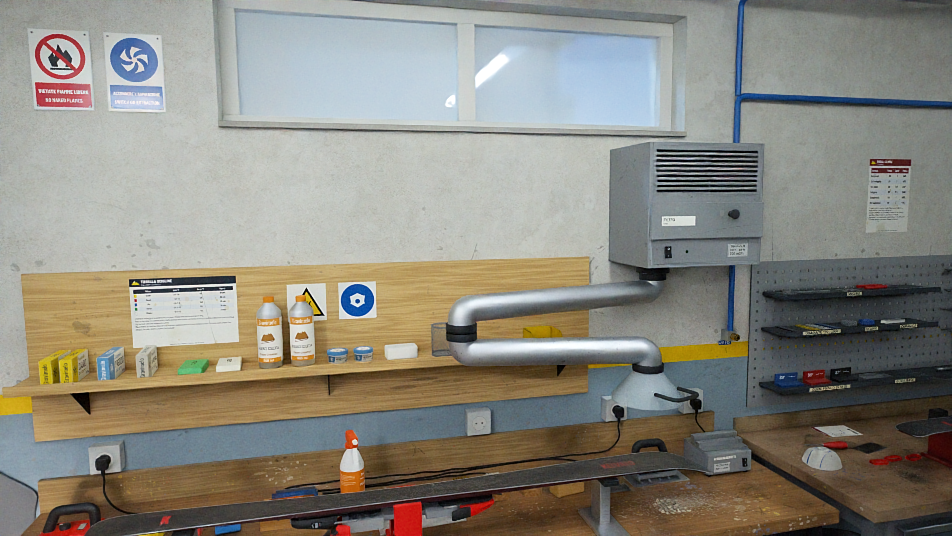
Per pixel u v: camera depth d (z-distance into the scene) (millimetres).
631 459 1761
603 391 2251
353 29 2030
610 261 2208
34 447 1808
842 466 2084
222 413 1914
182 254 1856
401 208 2005
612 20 2216
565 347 1743
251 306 1904
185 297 1854
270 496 1905
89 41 1739
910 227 2527
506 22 2122
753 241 2021
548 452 2196
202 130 1837
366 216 1980
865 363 2517
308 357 1858
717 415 2383
